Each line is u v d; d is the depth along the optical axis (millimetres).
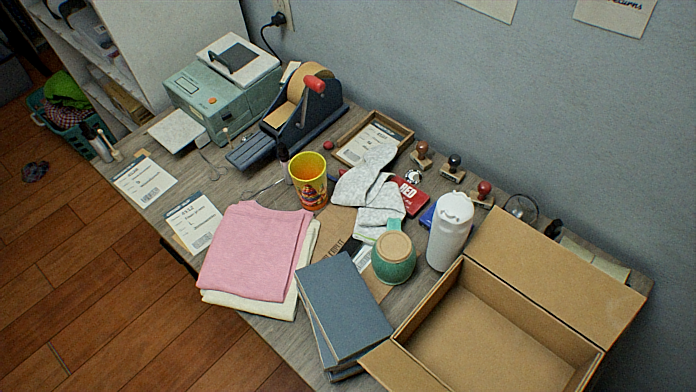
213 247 984
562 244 955
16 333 1873
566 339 774
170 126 1177
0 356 1822
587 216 947
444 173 1071
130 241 2089
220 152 1182
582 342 746
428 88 1036
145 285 1956
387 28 1003
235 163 1063
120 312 1893
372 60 1112
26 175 2360
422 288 930
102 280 1985
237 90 1139
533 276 785
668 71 656
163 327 1842
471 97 960
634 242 904
